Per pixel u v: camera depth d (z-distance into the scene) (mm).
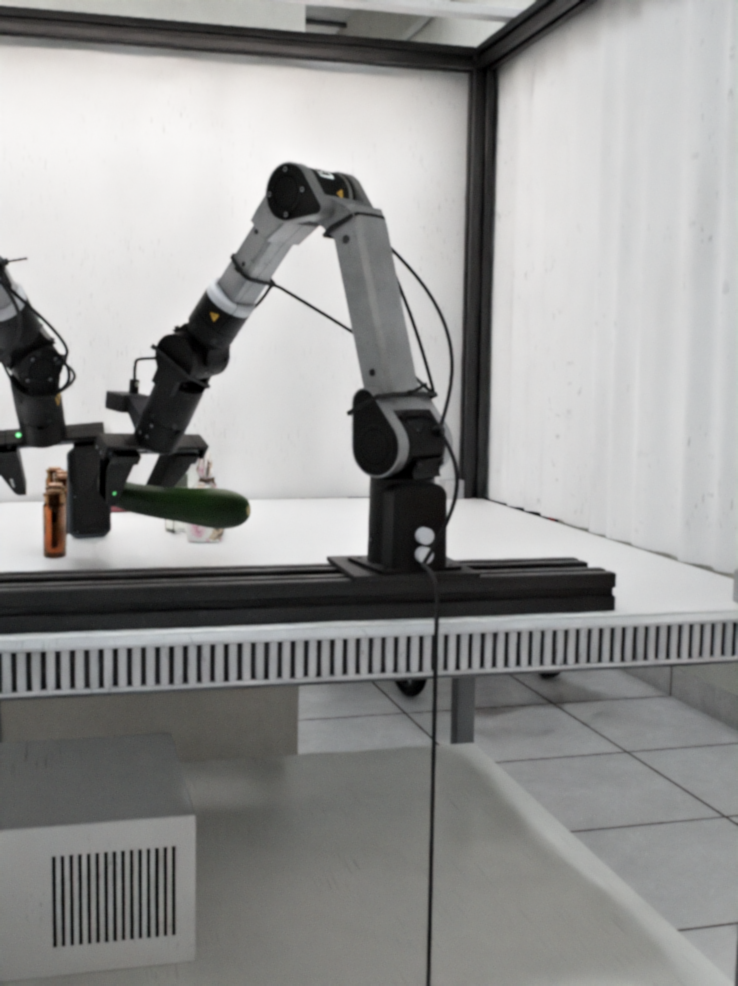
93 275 2112
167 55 2103
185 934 1449
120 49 2088
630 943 1520
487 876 1715
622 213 1726
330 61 2157
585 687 3629
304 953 1481
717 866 2324
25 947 1402
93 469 1553
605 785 2770
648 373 1658
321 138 2196
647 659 1201
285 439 2233
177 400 1395
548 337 2005
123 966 1434
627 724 3254
